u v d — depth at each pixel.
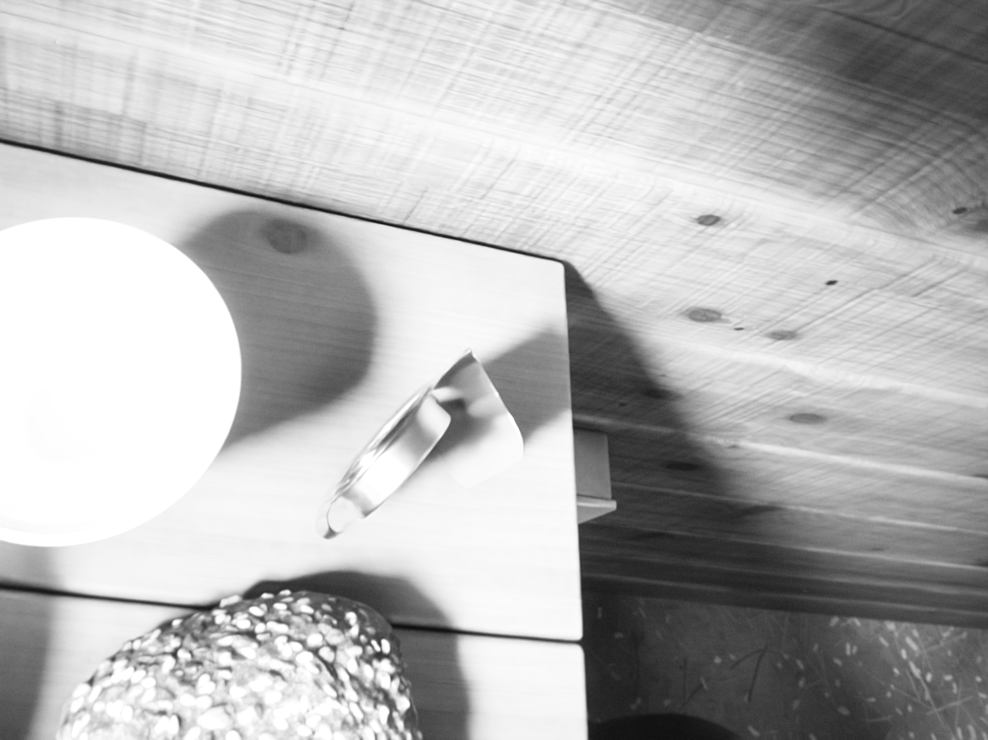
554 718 0.303
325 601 0.280
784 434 0.616
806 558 0.976
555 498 0.345
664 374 0.530
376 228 0.380
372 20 0.285
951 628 1.423
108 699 0.243
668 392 0.555
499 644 0.310
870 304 0.440
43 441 0.288
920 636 1.397
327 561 0.305
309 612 0.271
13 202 0.333
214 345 0.271
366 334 0.354
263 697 0.244
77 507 0.263
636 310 0.458
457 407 0.316
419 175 0.360
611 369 0.527
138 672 0.247
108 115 0.336
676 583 1.157
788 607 1.293
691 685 1.236
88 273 0.282
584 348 0.502
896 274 0.412
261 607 0.272
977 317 0.447
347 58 0.301
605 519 0.857
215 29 0.292
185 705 0.240
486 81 0.308
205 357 0.275
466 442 0.318
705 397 0.560
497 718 0.297
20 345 0.289
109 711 0.240
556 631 0.319
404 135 0.338
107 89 0.322
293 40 0.295
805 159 0.338
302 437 0.324
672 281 0.428
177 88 0.320
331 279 0.361
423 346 0.359
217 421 0.256
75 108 0.333
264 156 0.354
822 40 0.283
